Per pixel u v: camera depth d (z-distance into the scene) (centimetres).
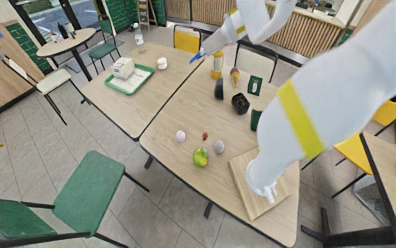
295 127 15.3
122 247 82.5
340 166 131.3
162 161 51.4
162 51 105.5
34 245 81.4
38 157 125.3
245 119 64.8
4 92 161.3
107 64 249.8
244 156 51.5
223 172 49.8
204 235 98.3
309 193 115.5
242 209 42.3
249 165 48.3
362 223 97.5
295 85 15.3
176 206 110.1
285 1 22.0
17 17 174.6
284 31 236.2
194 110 67.0
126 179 120.0
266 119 22.2
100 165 78.7
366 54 10.6
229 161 50.3
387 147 56.8
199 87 77.4
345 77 10.1
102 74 87.7
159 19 368.1
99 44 319.8
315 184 120.3
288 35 234.9
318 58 12.6
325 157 138.2
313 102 13.1
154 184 119.7
